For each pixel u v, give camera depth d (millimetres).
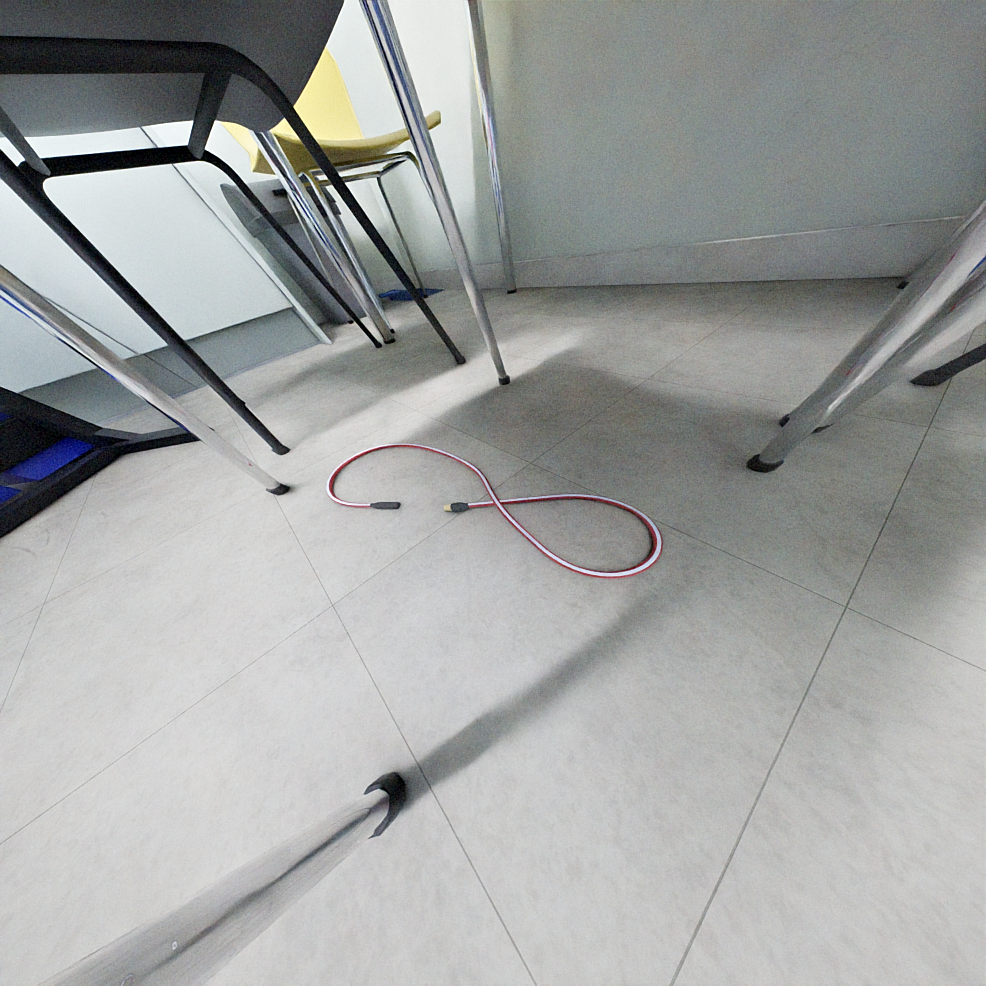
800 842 121
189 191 607
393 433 441
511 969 113
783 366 374
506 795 147
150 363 764
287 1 255
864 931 106
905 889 110
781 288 568
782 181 508
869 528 208
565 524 260
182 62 239
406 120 194
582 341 564
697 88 488
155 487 461
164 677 227
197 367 340
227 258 700
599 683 173
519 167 751
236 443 525
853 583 185
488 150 690
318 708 191
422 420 454
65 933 141
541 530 260
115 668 241
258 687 208
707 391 366
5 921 148
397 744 170
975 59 349
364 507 322
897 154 425
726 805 132
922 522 204
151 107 322
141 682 228
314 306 1249
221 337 822
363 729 178
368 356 772
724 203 572
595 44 520
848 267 530
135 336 684
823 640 167
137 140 536
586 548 239
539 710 169
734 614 185
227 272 715
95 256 259
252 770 174
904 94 390
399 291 1269
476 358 607
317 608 246
